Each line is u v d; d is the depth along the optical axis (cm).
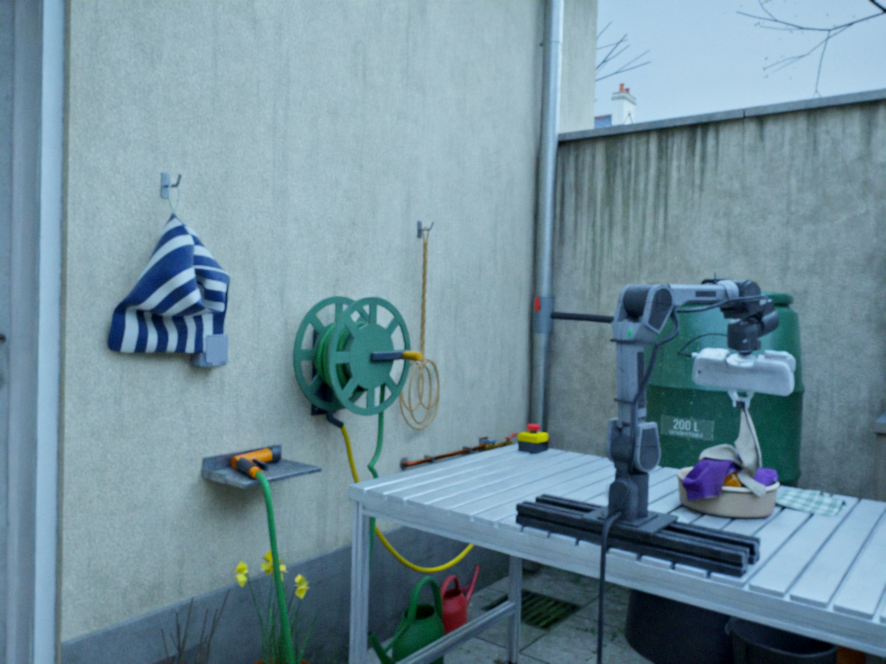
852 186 250.6
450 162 265.1
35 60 161.9
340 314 214.5
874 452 246.9
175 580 180.5
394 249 242.0
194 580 184.9
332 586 224.5
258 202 196.2
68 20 155.3
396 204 241.9
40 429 155.3
